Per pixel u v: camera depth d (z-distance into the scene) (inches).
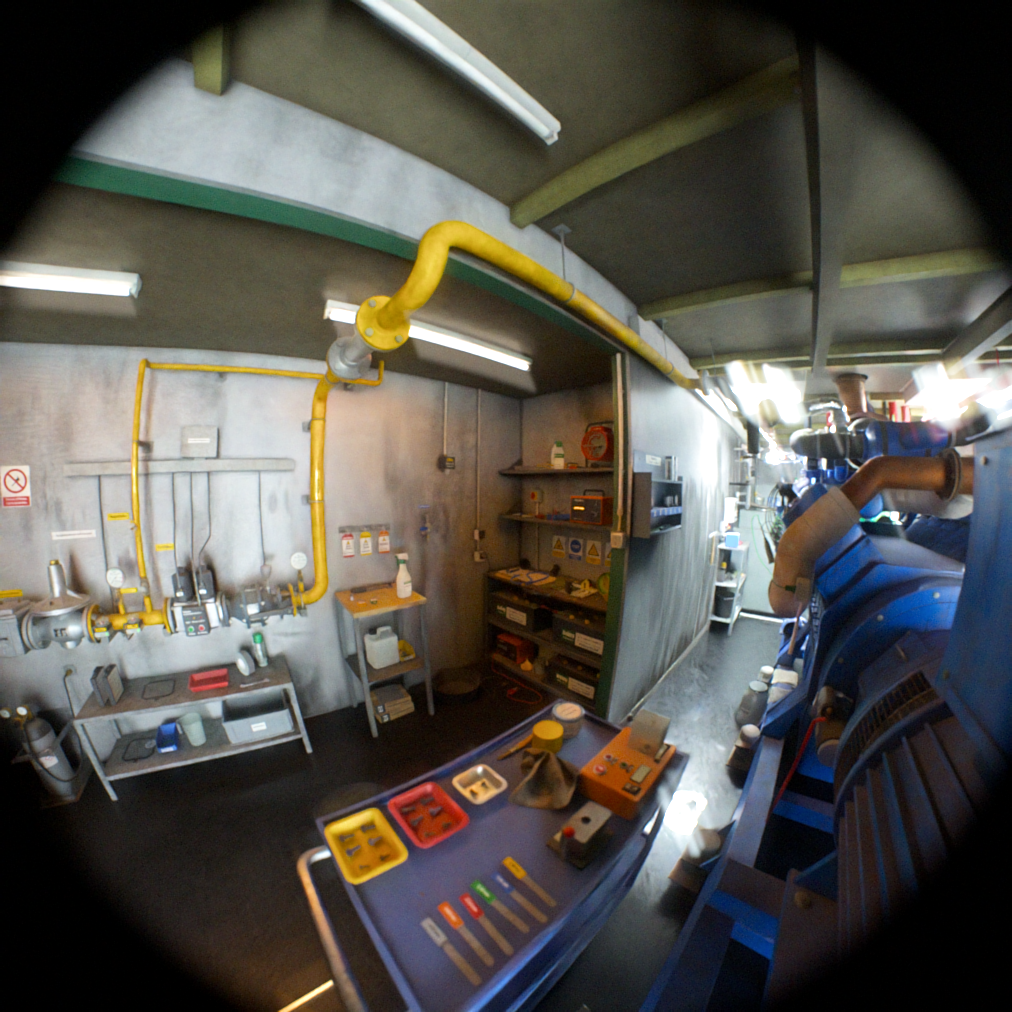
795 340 60.49
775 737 41.70
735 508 129.34
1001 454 7.14
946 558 30.20
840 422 60.89
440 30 10.89
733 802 42.40
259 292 36.68
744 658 97.95
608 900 19.21
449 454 97.79
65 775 23.22
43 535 29.26
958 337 28.99
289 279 35.57
